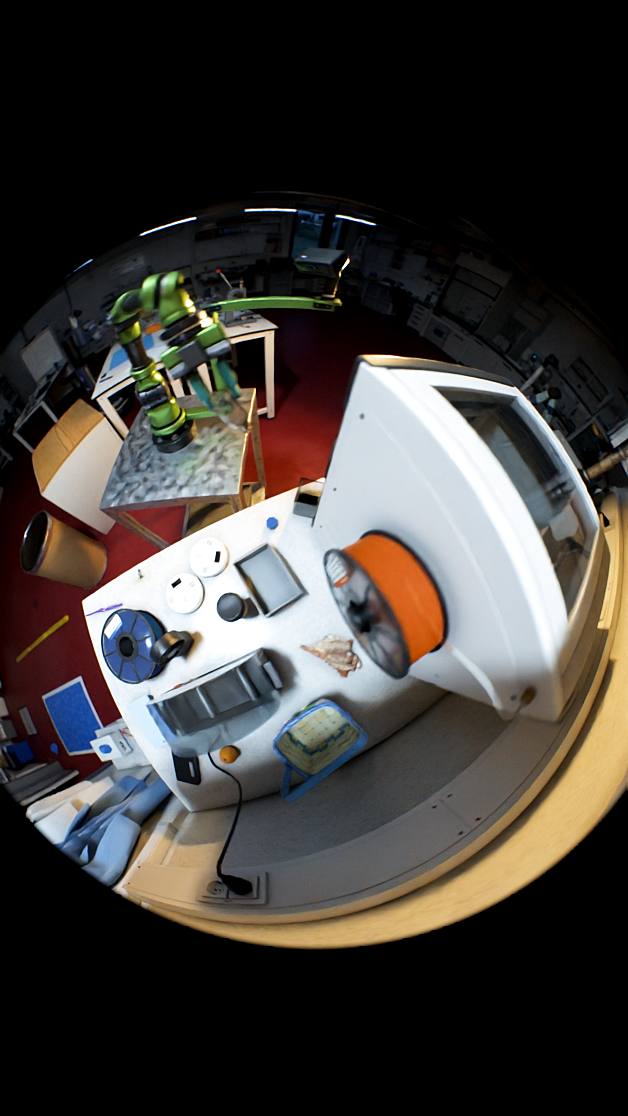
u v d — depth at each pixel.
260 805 0.395
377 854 0.135
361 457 0.262
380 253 1.732
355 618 0.270
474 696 0.237
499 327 1.751
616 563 0.269
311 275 2.880
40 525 0.709
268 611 0.563
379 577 0.227
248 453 1.691
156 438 0.604
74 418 0.763
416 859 0.101
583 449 1.791
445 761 0.325
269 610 0.564
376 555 0.247
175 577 0.529
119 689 0.450
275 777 0.456
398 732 0.521
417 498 0.211
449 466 0.157
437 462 0.166
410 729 0.506
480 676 0.156
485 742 0.303
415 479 0.200
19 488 1.257
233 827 0.210
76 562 1.004
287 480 1.669
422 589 0.224
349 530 0.400
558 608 0.131
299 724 0.502
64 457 0.695
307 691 0.531
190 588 0.528
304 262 0.159
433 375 0.181
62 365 1.042
